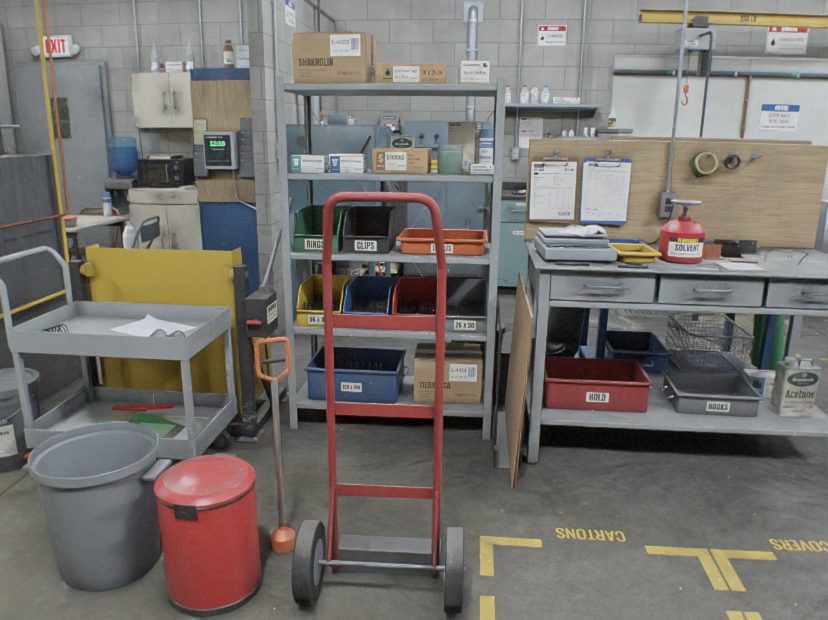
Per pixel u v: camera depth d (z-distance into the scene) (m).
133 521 2.006
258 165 4.222
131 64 6.193
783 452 2.957
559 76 5.835
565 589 2.054
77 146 6.365
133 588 2.029
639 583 2.081
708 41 5.215
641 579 2.100
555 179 3.126
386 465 2.827
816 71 5.592
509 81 5.890
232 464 1.996
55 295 3.462
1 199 3.077
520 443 2.816
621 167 3.079
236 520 1.889
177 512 1.820
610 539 2.313
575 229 2.812
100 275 2.955
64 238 3.525
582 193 3.129
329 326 1.876
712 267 2.620
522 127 5.986
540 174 3.127
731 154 3.004
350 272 5.599
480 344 3.494
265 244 4.360
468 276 5.811
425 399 3.141
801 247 3.112
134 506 1.998
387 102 6.050
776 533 2.343
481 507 2.513
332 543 2.073
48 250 2.787
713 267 2.621
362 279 3.322
